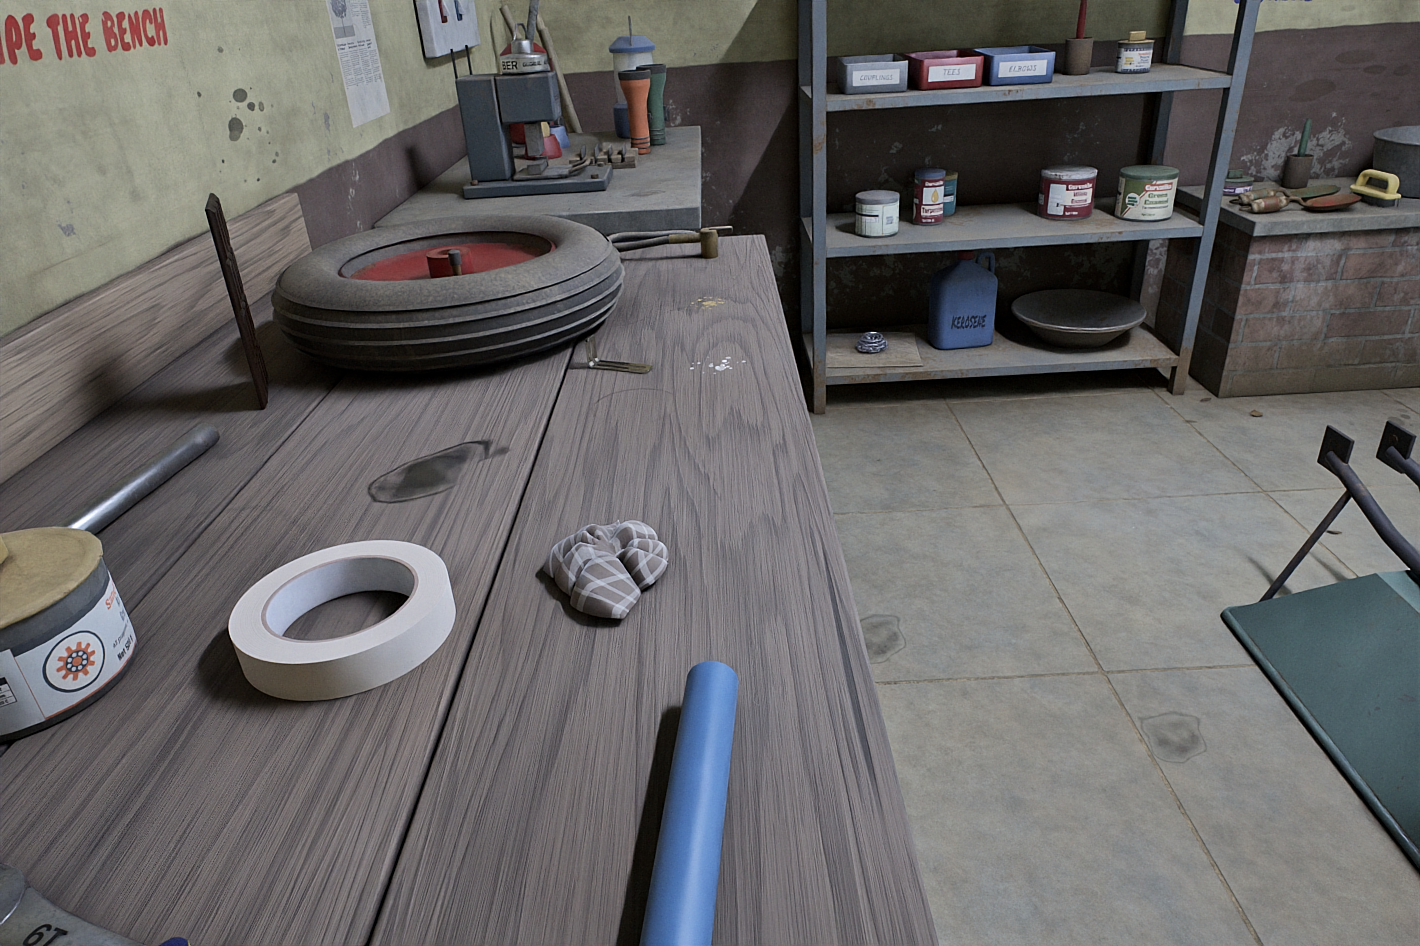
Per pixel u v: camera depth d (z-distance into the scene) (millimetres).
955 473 2422
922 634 1846
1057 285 3046
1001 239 2556
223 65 1108
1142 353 2760
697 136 2225
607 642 496
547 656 488
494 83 1641
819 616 506
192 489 682
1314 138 2839
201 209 1044
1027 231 2597
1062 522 2183
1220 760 1517
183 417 805
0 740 450
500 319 826
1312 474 2316
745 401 768
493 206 1627
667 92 2764
